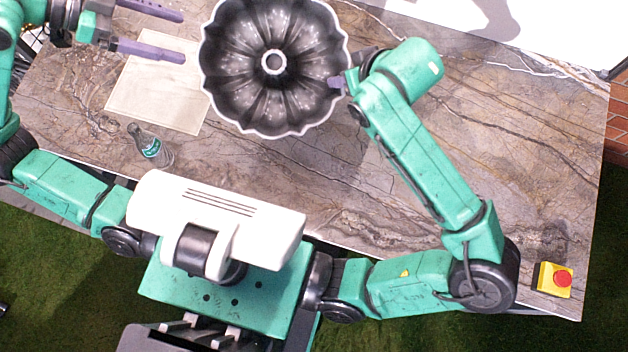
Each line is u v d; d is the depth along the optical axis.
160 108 1.147
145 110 1.144
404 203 1.091
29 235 1.805
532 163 1.132
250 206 0.544
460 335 1.738
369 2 1.251
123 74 1.173
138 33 1.213
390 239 1.063
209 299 0.677
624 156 1.890
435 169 0.525
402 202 1.091
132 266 1.781
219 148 1.120
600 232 1.876
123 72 1.175
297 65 0.799
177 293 0.678
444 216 0.534
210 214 0.515
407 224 1.075
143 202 0.516
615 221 1.893
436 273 0.605
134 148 1.114
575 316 1.022
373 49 0.602
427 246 1.061
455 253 0.568
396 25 1.243
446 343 1.727
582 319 1.768
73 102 1.146
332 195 1.092
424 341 1.727
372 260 1.815
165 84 1.168
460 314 1.761
